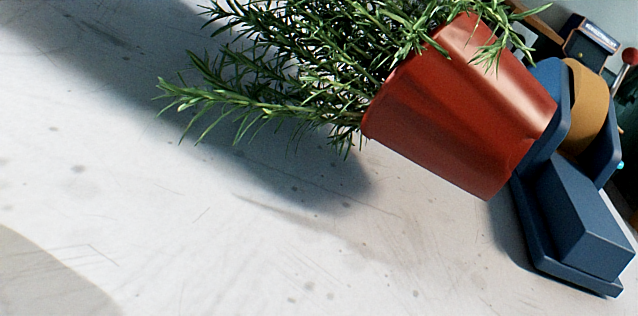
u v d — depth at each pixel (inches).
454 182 9.37
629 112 153.03
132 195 6.24
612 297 13.65
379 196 10.84
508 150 8.82
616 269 12.96
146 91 8.40
